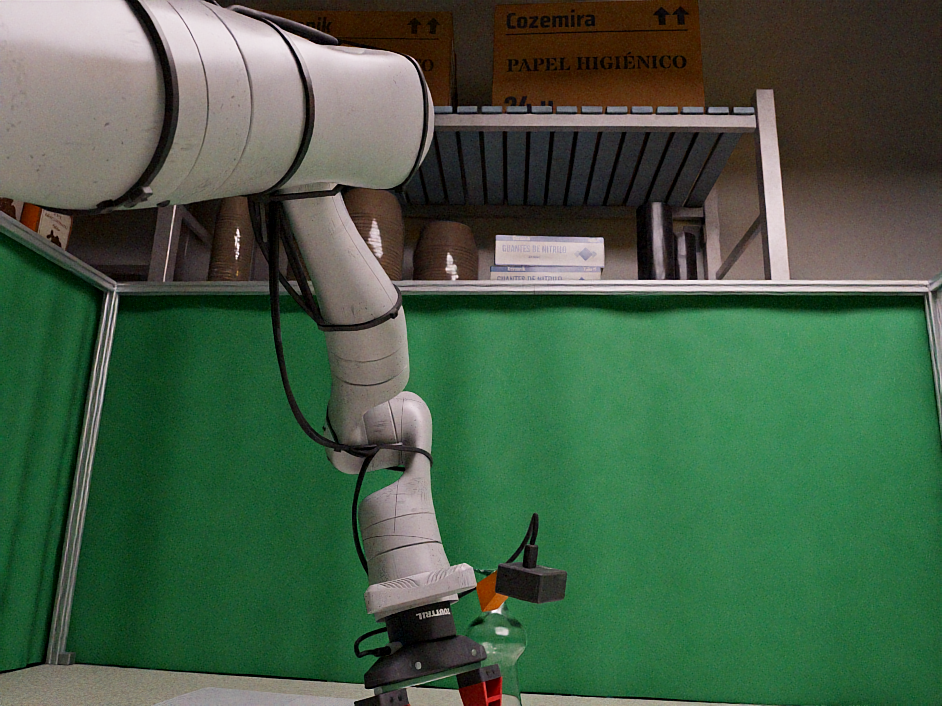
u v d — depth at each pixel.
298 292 1.259
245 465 1.223
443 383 1.224
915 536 1.083
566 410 1.182
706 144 1.508
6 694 0.920
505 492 1.163
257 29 0.331
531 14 1.566
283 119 0.335
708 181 1.661
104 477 1.242
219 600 1.167
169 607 1.165
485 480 1.168
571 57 1.528
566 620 1.103
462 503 1.162
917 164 1.822
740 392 1.159
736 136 1.473
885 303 1.175
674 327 1.204
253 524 1.198
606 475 1.155
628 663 1.087
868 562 1.088
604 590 1.110
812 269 1.767
